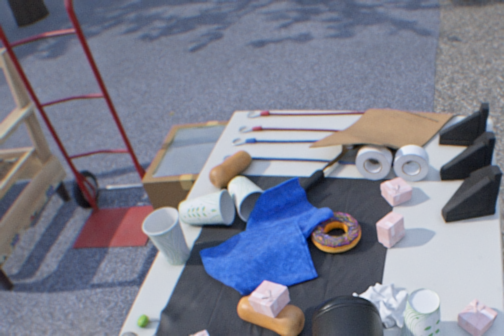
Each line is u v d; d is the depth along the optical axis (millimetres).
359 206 1099
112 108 1781
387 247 1022
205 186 1174
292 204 1092
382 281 970
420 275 976
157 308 959
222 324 927
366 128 1261
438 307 796
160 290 986
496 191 1009
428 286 959
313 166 1194
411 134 1240
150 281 1002
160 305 963
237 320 931
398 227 1004
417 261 998
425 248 1017
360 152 1106
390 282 969
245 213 1091
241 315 902
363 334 763
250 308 889
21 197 1984
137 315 951
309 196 1127
